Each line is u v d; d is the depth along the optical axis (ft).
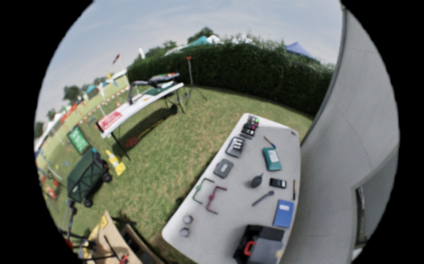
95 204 2.517
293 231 1.395
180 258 1.962
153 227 2.692
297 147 2.355
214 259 0.890
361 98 0.549
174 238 1.107
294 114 8.072
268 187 1.719
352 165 0.693
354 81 0.653
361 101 0.560
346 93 0.967
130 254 0.948
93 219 1.870
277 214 1.305
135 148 5.582
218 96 10.286
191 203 1.574
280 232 0.774
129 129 7.055
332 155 1.317
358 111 0.662
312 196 1.494
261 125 3.015
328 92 1.659
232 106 8.717
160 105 9.599
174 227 1.245
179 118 7.657
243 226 1.272
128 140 5.768
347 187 0.655
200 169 4.656
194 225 1.301
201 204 1.567
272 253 0.595
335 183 0.973
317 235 0.721
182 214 1.423
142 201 3.400
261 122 3.121
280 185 1.660
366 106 0.455
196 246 1.045
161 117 7.930
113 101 14.408
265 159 2.173
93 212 2.143
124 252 0.918
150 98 5.055
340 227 0.405
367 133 0.457
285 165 2.018
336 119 1.363
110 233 1.142
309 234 0.907
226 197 1.652
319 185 1.425
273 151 2.134
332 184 1.042
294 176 1.801
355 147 0.703
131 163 4.772
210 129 6.642
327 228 0.626
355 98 0.711
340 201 0.678
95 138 6.456
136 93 14.354
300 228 1.253
